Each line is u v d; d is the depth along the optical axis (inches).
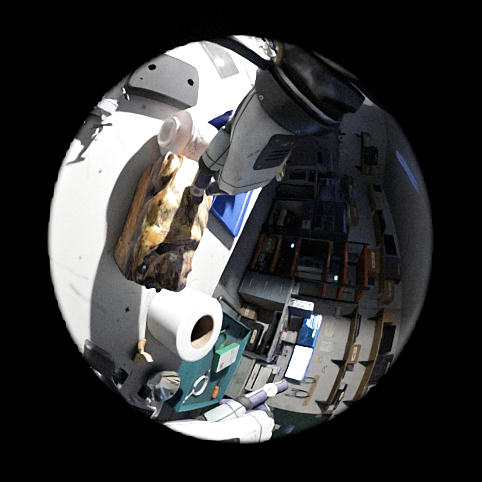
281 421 52.57
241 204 24.53
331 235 96.74
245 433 2.66
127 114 7.80
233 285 90.06
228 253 22.97
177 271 8.19
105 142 7.10
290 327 92.71
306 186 130.52
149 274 7.41
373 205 112.55
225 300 27.28
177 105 11.31
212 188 6.99
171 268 7.93
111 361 2.35
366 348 63.70
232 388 60.98
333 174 155.93
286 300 78.29
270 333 74.57
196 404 18.37
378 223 98.64
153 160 11.24
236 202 23.21
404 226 79.93
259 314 104.94
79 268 6.71
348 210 99.82
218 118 14.49
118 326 9.29
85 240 7.17
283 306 83.31
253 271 99.65
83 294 6.84
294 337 87.86
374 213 109.86
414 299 49.22
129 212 9.51
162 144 9.94
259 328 89.61
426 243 44.10
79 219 6.60
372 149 103.74
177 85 9.65
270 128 3.58
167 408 43.67
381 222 96.10
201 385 20.09
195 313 11.69
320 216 117.43
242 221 23.88
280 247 105.77
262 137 3.82
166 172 7.89
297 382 68.93
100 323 7.82
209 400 22.24
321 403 50.22
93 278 7.75
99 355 2.13
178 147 10.22
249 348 83.64
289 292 80.32
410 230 69.03
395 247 85.09
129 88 6.20
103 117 5.56
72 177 5.43
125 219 9.96
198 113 14.31
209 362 21.91
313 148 126.04
